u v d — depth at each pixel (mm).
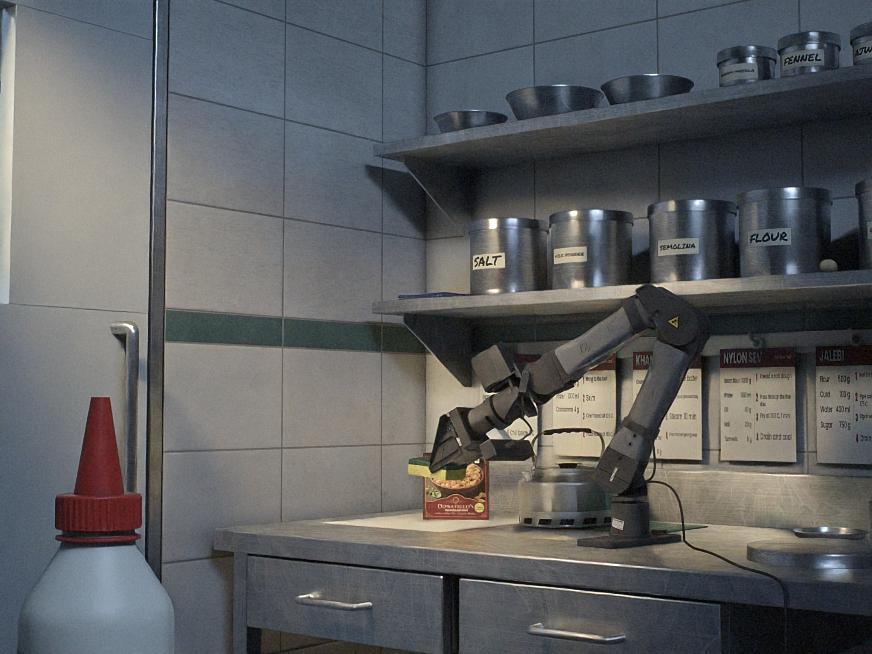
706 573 1785
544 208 2787
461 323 2863
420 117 2991
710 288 2246
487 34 2907
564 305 2508
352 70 2817
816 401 2372
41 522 2178
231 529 2384
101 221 2298
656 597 1840
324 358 2714
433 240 2974
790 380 2405
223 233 2511
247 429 2539
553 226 2525
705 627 1785
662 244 2369
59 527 612
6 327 2142
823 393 2365
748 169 2497
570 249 2478
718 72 2547
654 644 1833
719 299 2364
